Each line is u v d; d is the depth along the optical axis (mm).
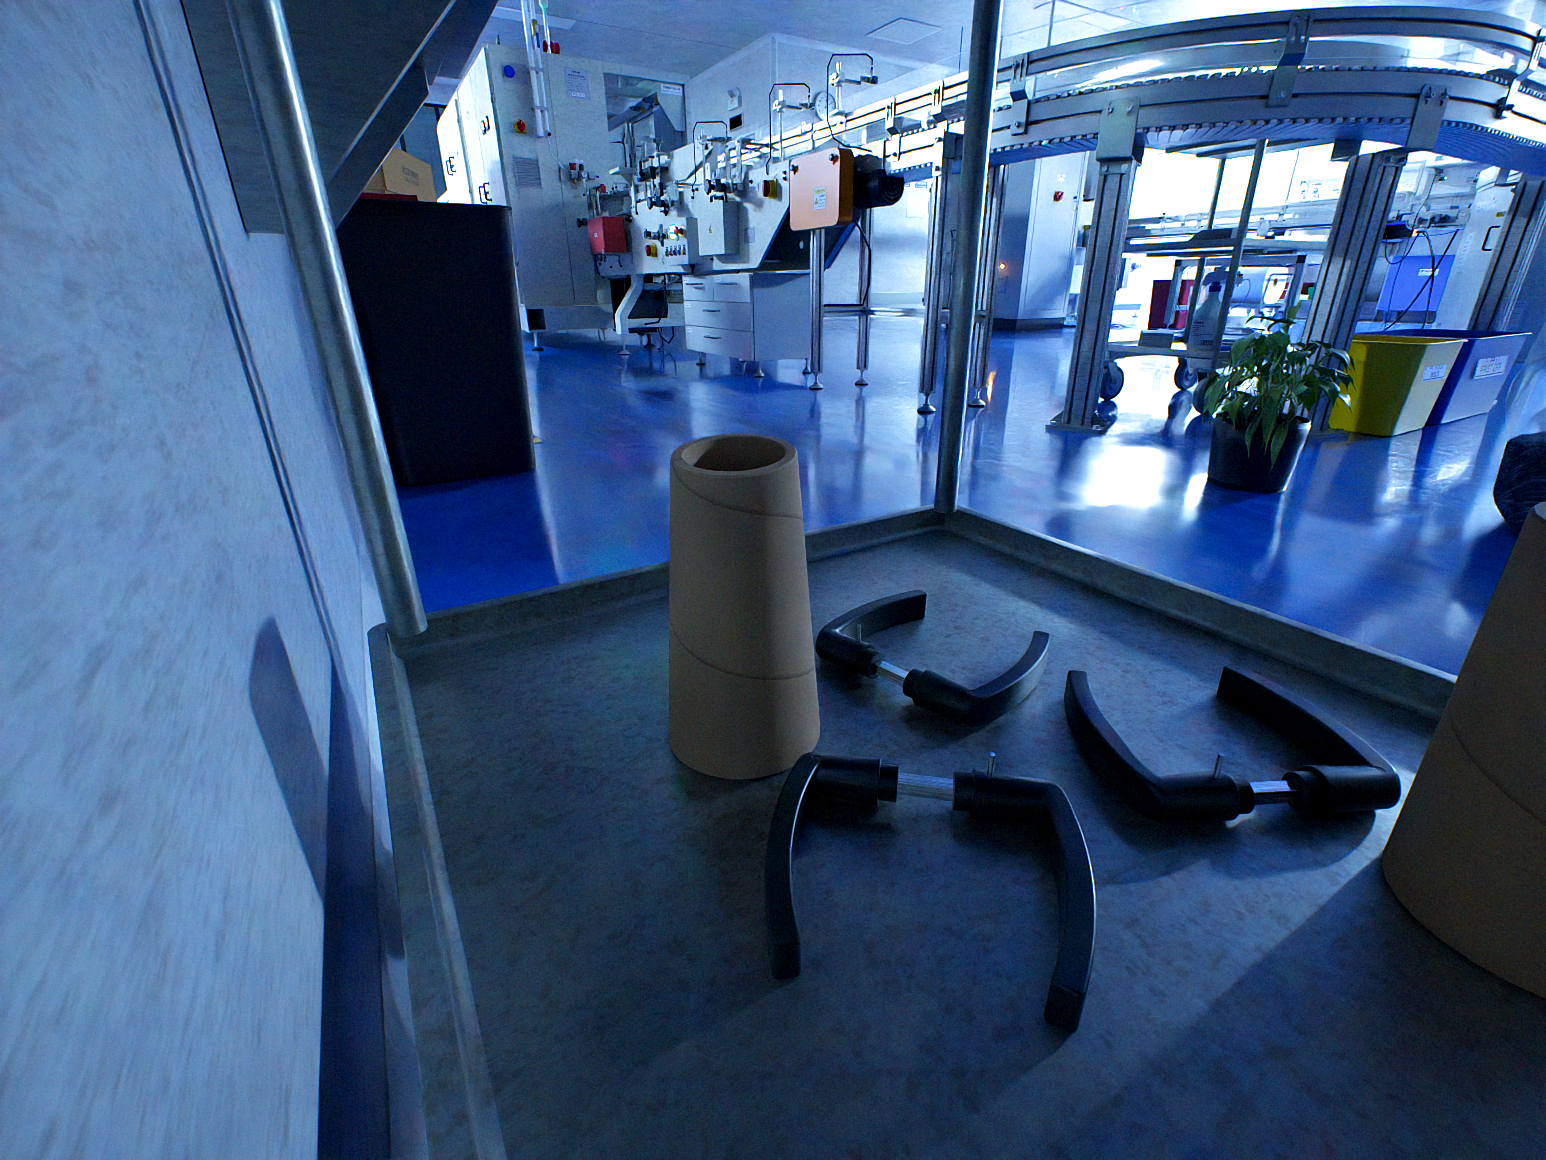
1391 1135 221
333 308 403
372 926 384
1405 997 264
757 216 2859
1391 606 907
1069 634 539
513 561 1071
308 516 525
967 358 683
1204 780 343
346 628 603
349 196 1031
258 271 576
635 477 1540
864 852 333
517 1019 257
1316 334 1857
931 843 338
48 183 174
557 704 452
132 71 293
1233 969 275
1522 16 6611
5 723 107
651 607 588
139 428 198
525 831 346
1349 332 1834
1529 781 252
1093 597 602
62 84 202
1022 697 447
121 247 221
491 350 1462
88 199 201
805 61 7785
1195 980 271
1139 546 1120
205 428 274
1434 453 1720
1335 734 381
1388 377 1861
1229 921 296
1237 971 274
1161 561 1059
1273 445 1284
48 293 159
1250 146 2241
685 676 368
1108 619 563
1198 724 428
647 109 5264
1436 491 1407
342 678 501
